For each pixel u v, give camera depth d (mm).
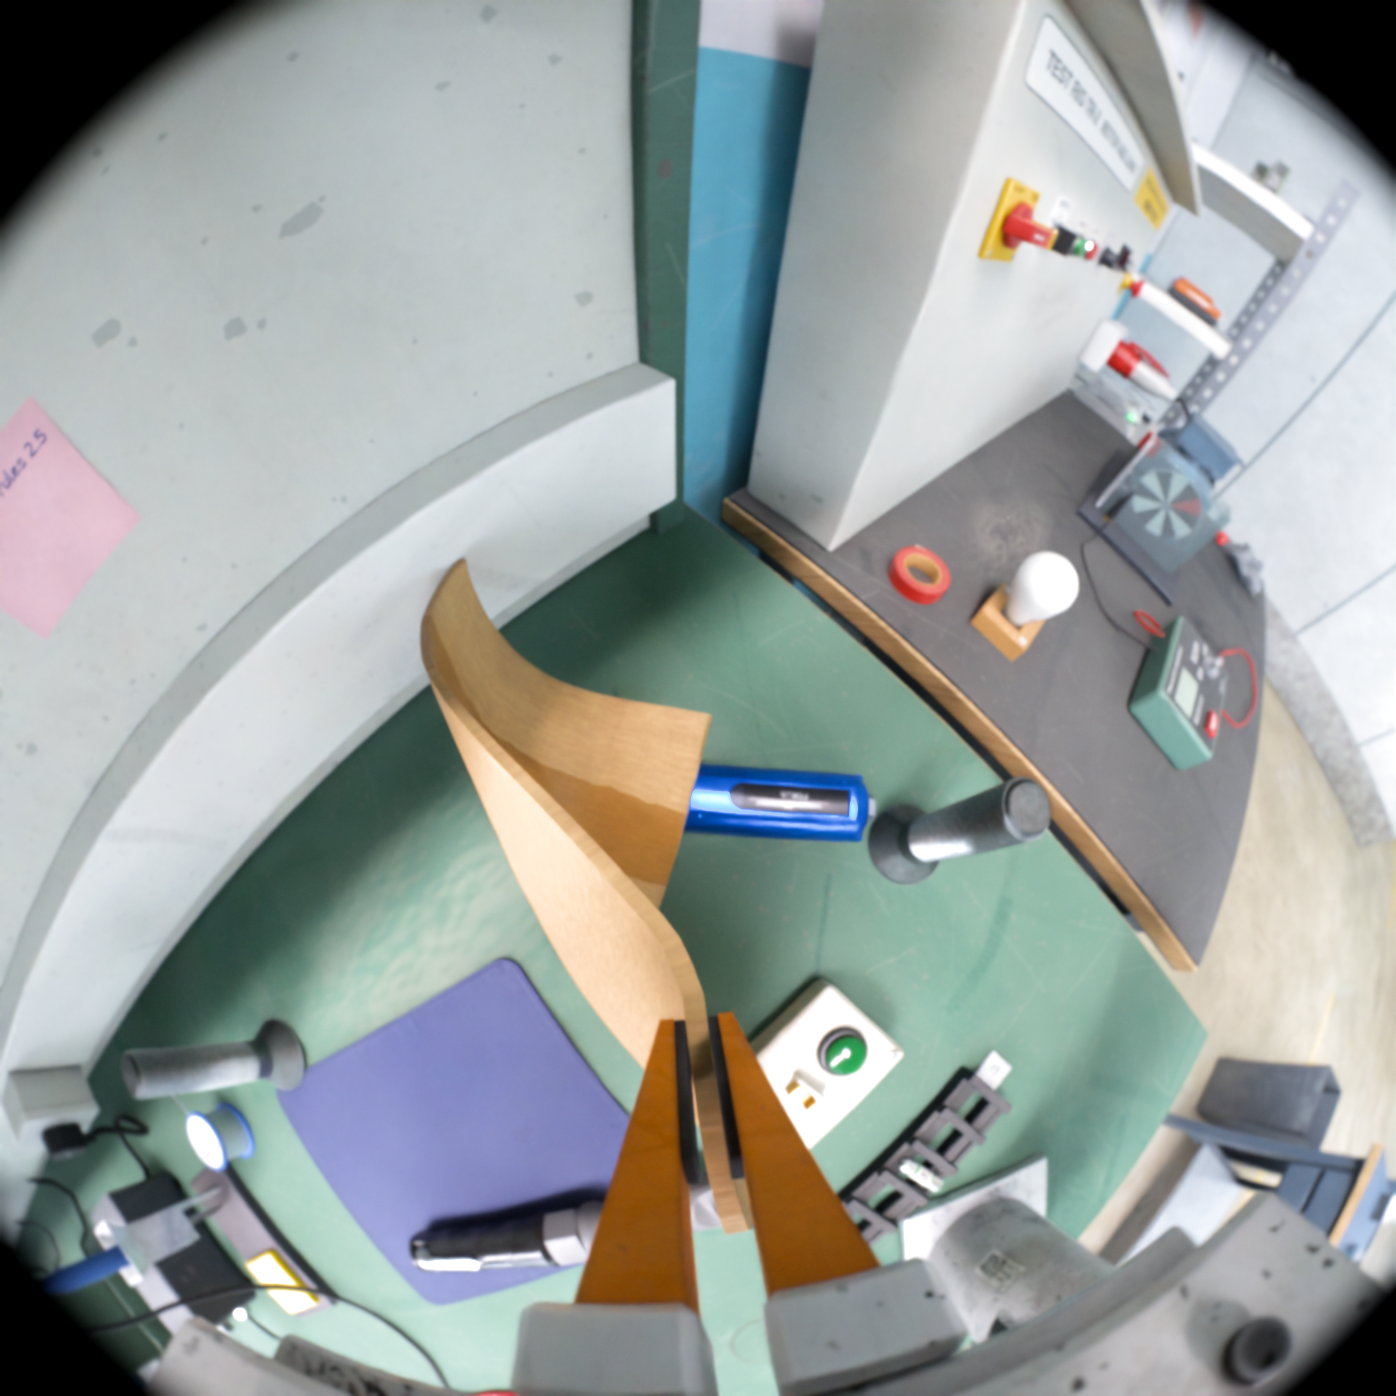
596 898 118
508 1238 163
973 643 423
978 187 128
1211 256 608
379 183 69
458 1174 197
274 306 81
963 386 343
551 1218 178
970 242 169
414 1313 136
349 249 85
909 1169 202
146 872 144
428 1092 217
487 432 201
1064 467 571
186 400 78
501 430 202
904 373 259
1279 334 602
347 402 136
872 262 200
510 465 198
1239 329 476
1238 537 1345
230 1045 166
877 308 226
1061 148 107
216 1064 144
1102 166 130
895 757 322
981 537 480
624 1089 235
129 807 122
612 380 221
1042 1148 218
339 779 288
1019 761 391
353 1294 130
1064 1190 201
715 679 334
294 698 188
